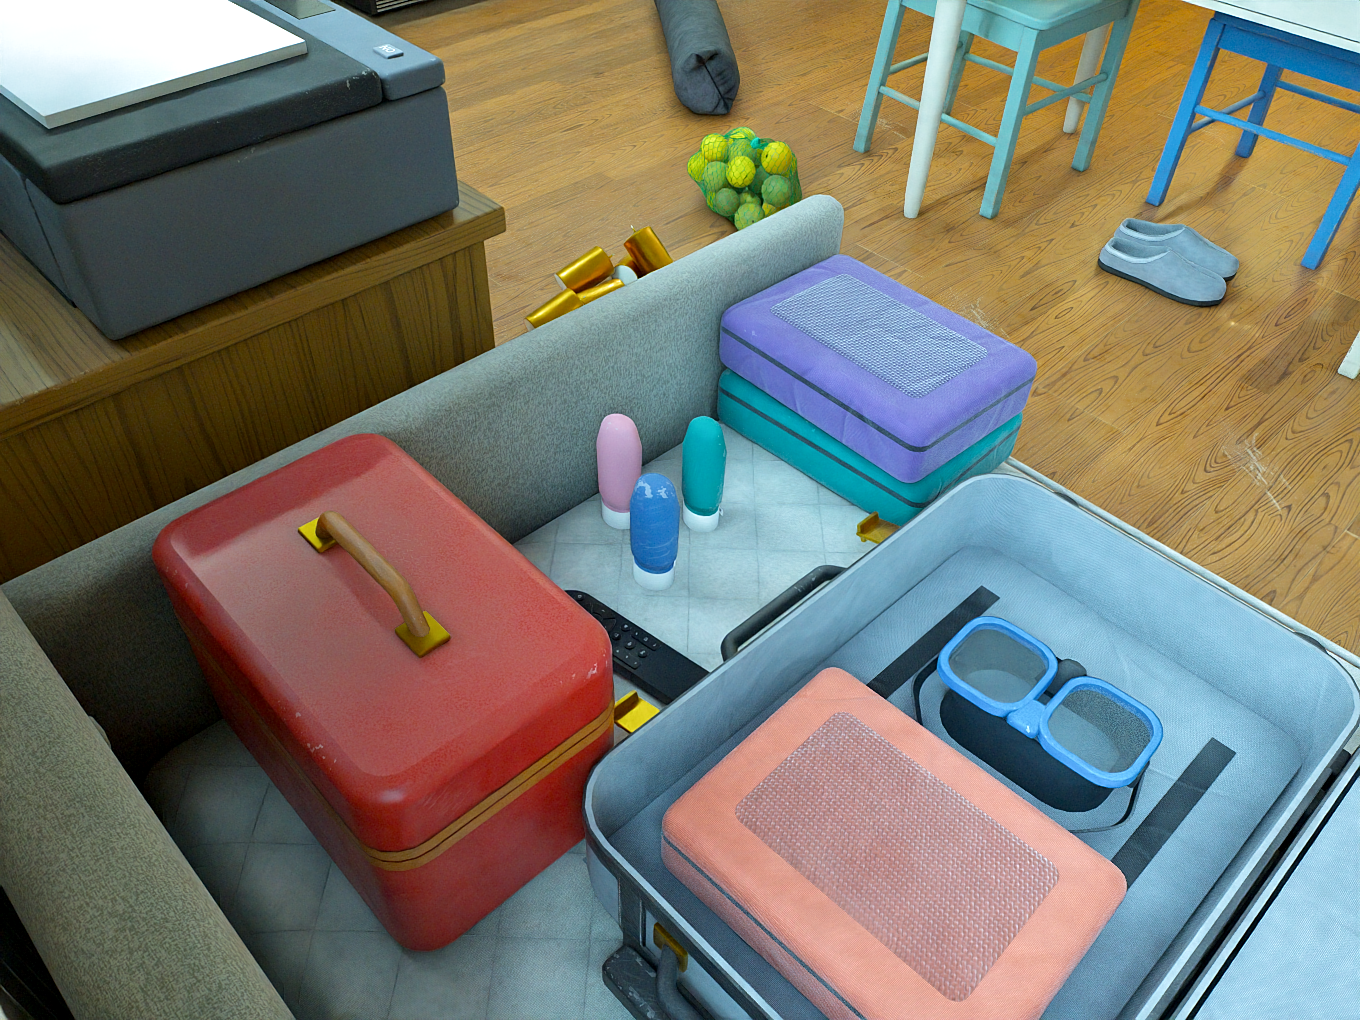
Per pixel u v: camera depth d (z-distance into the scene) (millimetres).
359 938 745
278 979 736
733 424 1132
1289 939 652
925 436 945
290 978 732
